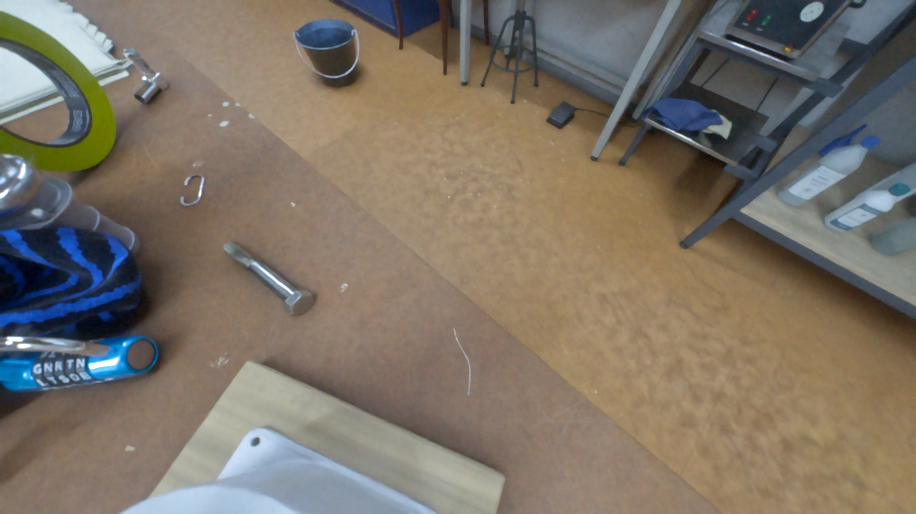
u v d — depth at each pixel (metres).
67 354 0.192
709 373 1.107
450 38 2.125
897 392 1.096
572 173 1.554
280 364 0.222
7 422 0.200
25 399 0.206
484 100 1.812
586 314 1.200
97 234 0.218
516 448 0.201
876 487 0.958
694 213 1.455
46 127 0.328
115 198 0.287
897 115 1.152
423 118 1.719
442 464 0.183
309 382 0.216
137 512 0.110
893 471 0.980
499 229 1.378
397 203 1.430
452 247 1.326
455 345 0.232
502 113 1.760
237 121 0.342
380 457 0.184
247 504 0.112
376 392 0.215
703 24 1.053
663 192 1.512
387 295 0.249
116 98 0.354
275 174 0.307
